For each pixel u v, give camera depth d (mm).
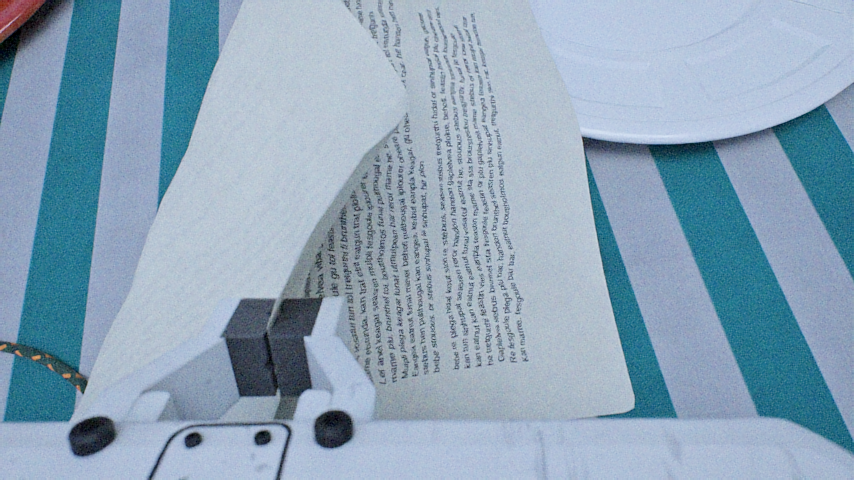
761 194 239
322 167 162
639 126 233
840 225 230
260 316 122
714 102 239
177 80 290
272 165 175
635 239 234
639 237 234
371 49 155
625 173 248
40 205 262
